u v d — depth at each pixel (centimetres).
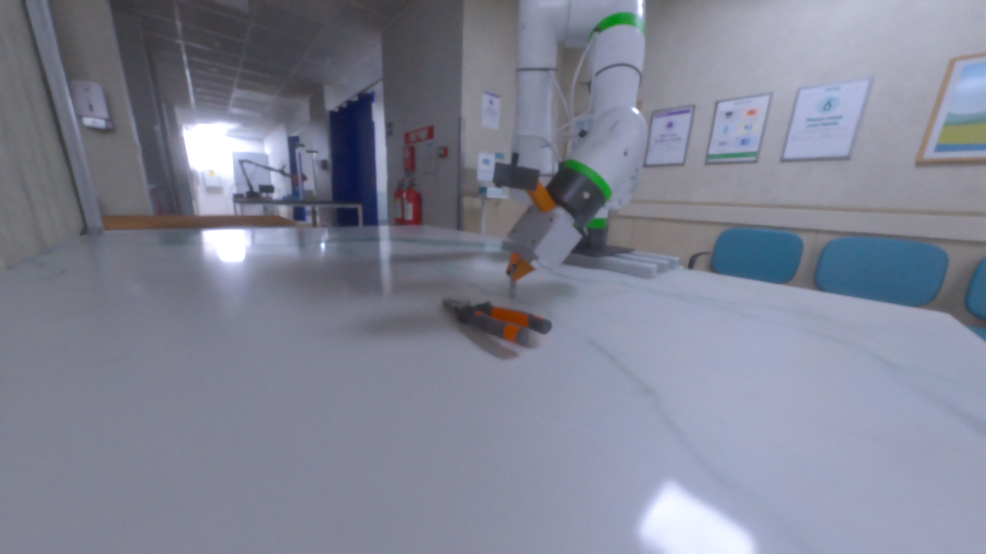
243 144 1031.2
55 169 85.7
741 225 227.4
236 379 27.3
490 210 294.5
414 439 21.5
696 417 25.1
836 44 181.4
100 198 202.3
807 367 34.0
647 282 69.7
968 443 23.1
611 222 302.3
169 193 360.4
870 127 176.4
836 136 186.1
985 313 146.3
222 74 472.6
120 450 19.3
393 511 16.5
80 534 14.5
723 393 28.5
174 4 293.0
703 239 246.7
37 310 39.6
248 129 898.1
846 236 189.3
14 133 70.5
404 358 32.3
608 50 64.2
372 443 21.0
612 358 34.3
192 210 715.9
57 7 175.7
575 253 85.8
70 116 92.2
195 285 53.0
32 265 60.8
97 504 15.9
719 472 19.9
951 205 159.7
